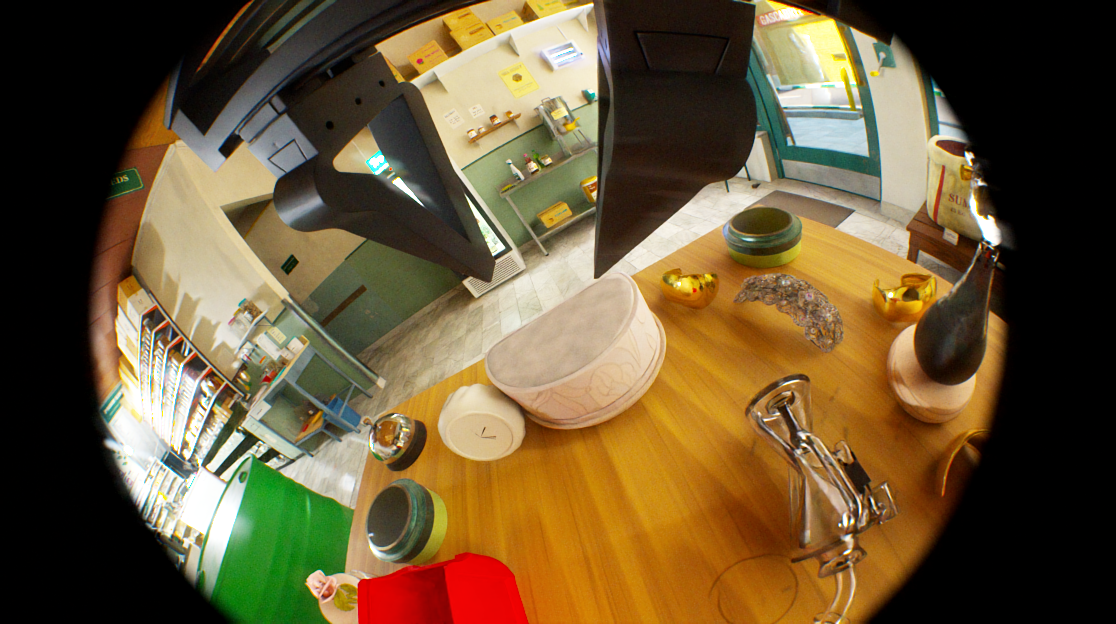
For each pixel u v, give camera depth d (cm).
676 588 10.3
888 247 78.2
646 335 20.4
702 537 12.3
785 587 6.8
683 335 26.0
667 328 27.8
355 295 311.8
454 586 10.4
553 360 20.2
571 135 265.6
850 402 12.3
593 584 12.7
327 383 229.8
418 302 336.9
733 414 17.7
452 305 314.9
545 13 164.6
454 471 26.6
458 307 299.3
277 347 197.7
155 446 194.2
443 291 336.1
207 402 191.2
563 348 20.7
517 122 249.2
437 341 259.7
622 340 18.3
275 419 203.5
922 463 5.7
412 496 21.5
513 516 19.7
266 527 30.0
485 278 10.4
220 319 166.4
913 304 10.5
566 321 23.1
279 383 162.2
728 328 23.6
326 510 51.2
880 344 12.8
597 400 19.6
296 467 217.5
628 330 18.6
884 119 53.3
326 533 43.3
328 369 221.8
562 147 262.3
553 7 161.3
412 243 7.5
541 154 272.5
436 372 214.4
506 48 200.1
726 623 6.9
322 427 197.3
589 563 14.1
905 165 57.1
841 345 15.4
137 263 94.1
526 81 225.0
